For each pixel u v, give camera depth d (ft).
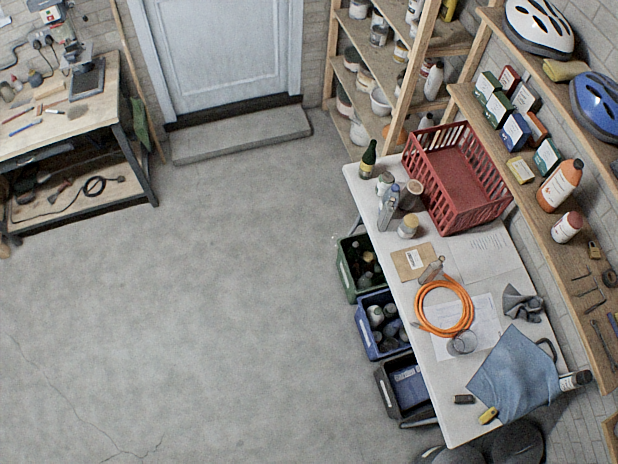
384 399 6.335
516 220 5.203
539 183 3.979
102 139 8.153
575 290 3.417
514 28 3.202
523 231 5.097
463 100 4.490
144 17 6.015
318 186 8.395
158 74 7.214
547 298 4.826
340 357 6.836
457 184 5.571
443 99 5.835
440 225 5.112
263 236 7.851
